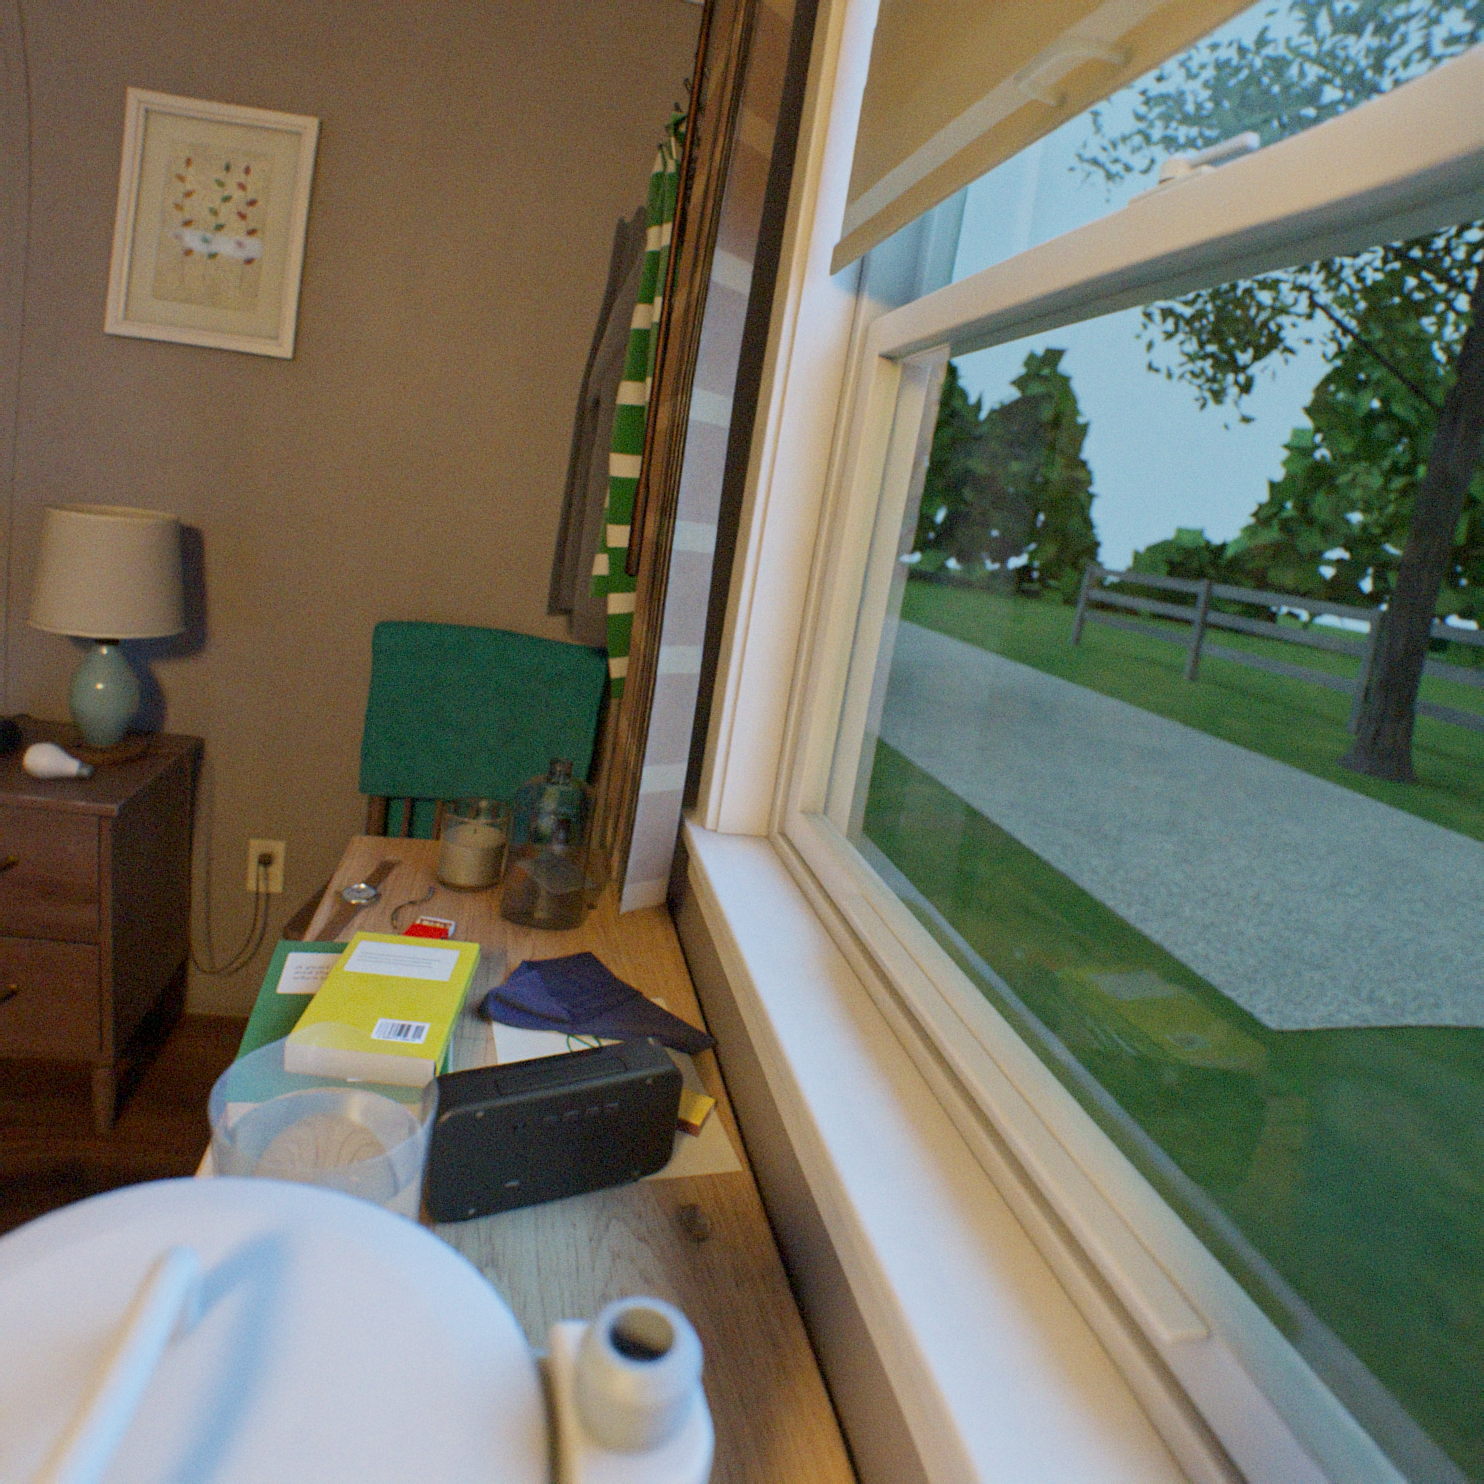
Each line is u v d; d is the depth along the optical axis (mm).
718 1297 562
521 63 1692
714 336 832
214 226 1635
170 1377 219
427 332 1746
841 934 741
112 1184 1397
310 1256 257
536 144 1724
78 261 1601
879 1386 466
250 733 1812
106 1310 233
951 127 628
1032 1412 351
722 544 1097
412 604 1829
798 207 874
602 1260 579
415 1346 235
